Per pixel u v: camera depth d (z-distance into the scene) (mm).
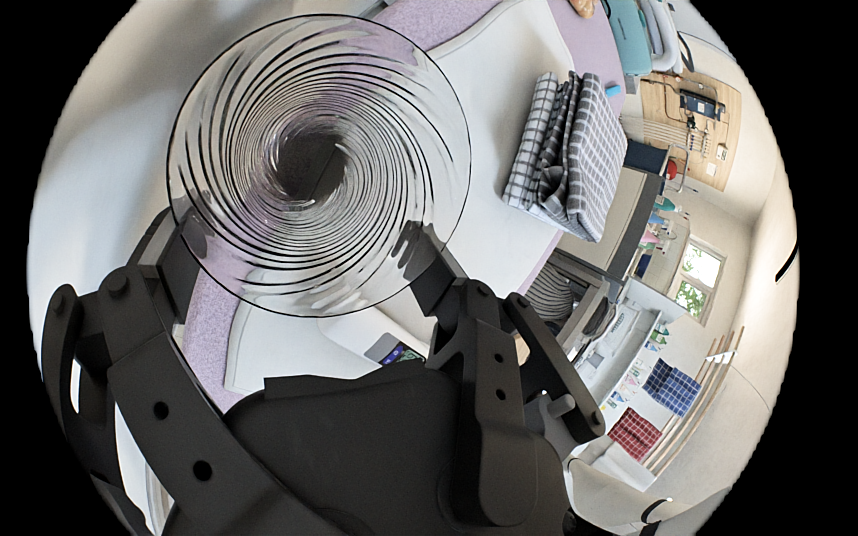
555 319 1317
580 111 139
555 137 160
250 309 135
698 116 966
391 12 93
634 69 233
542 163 167
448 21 109
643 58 198
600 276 1072
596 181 184
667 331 1717
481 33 122
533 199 191
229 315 129
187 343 118
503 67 147
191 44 73
